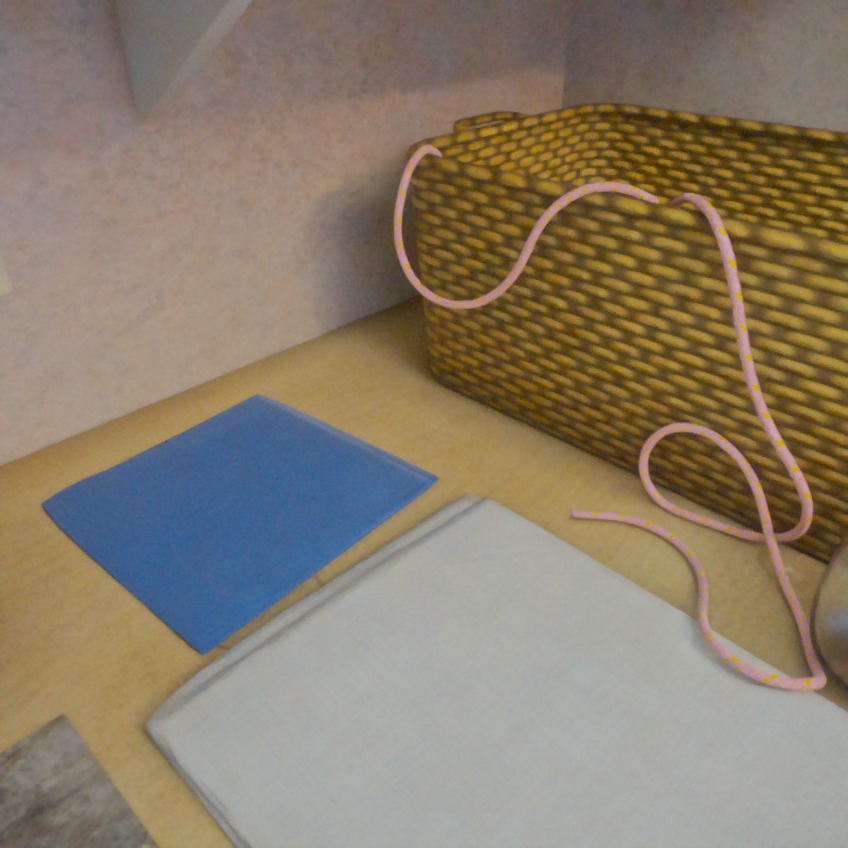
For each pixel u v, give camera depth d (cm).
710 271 42.2
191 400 63.0
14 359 53.2
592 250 47.2
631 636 39.1
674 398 47.9
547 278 50.8
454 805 31.8
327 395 63.7
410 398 63.2
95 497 50.7
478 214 52.6
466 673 37.7
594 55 83.8
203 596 42.6
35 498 51.7
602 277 47.6
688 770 33.2
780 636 40.9
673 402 48.1
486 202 51.6
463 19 72.4
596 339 50.3
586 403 53.6
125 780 33.9
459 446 57.0
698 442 48.2
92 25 48.7
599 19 81.8
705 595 42.4
